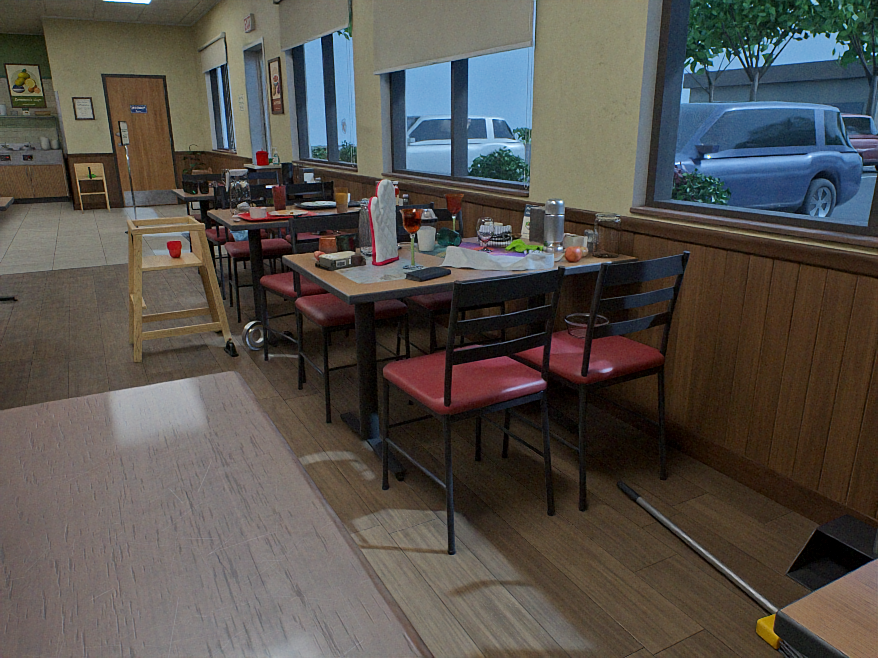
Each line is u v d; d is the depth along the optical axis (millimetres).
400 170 4633
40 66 11555
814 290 2004
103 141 10410
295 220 2998
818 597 709
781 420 2169
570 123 2879
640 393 2734
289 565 248
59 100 9995
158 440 348
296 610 225
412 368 2122
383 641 211
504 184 3520
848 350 1939
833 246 1938
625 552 1972
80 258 6545
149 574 244
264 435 353
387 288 2087
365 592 233
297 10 5783
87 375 3424
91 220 9292
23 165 11230
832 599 706
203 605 228
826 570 1878
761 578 1854
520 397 2020
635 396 2762
